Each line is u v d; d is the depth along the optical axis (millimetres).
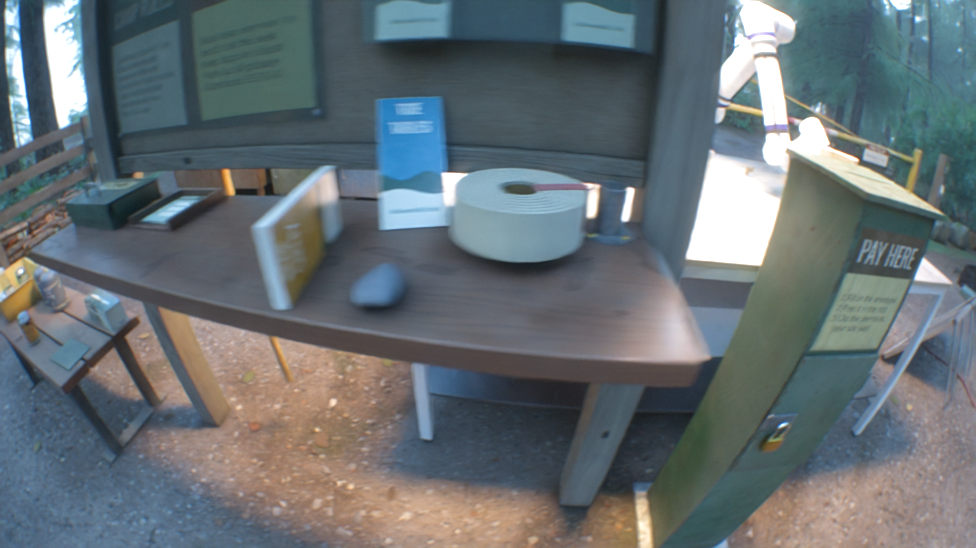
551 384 1235
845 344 464
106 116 689
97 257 486
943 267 2352
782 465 605
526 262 506
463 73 590
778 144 1188
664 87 514
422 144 601
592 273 483
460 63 583
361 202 687
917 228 352
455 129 635
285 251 396
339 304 416
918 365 1285
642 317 402
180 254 505
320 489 1067
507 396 1191
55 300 977
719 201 1183
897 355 1407
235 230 582
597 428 855
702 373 1240
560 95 583
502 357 364
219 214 644
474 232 465
